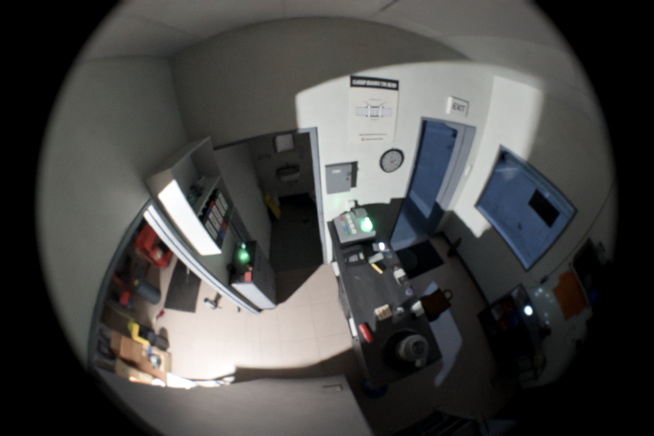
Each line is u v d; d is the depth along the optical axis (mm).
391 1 377
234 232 1807
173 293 1957
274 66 881
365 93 1127
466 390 678
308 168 3559
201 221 962
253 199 2388
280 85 988
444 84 1092
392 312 1116
